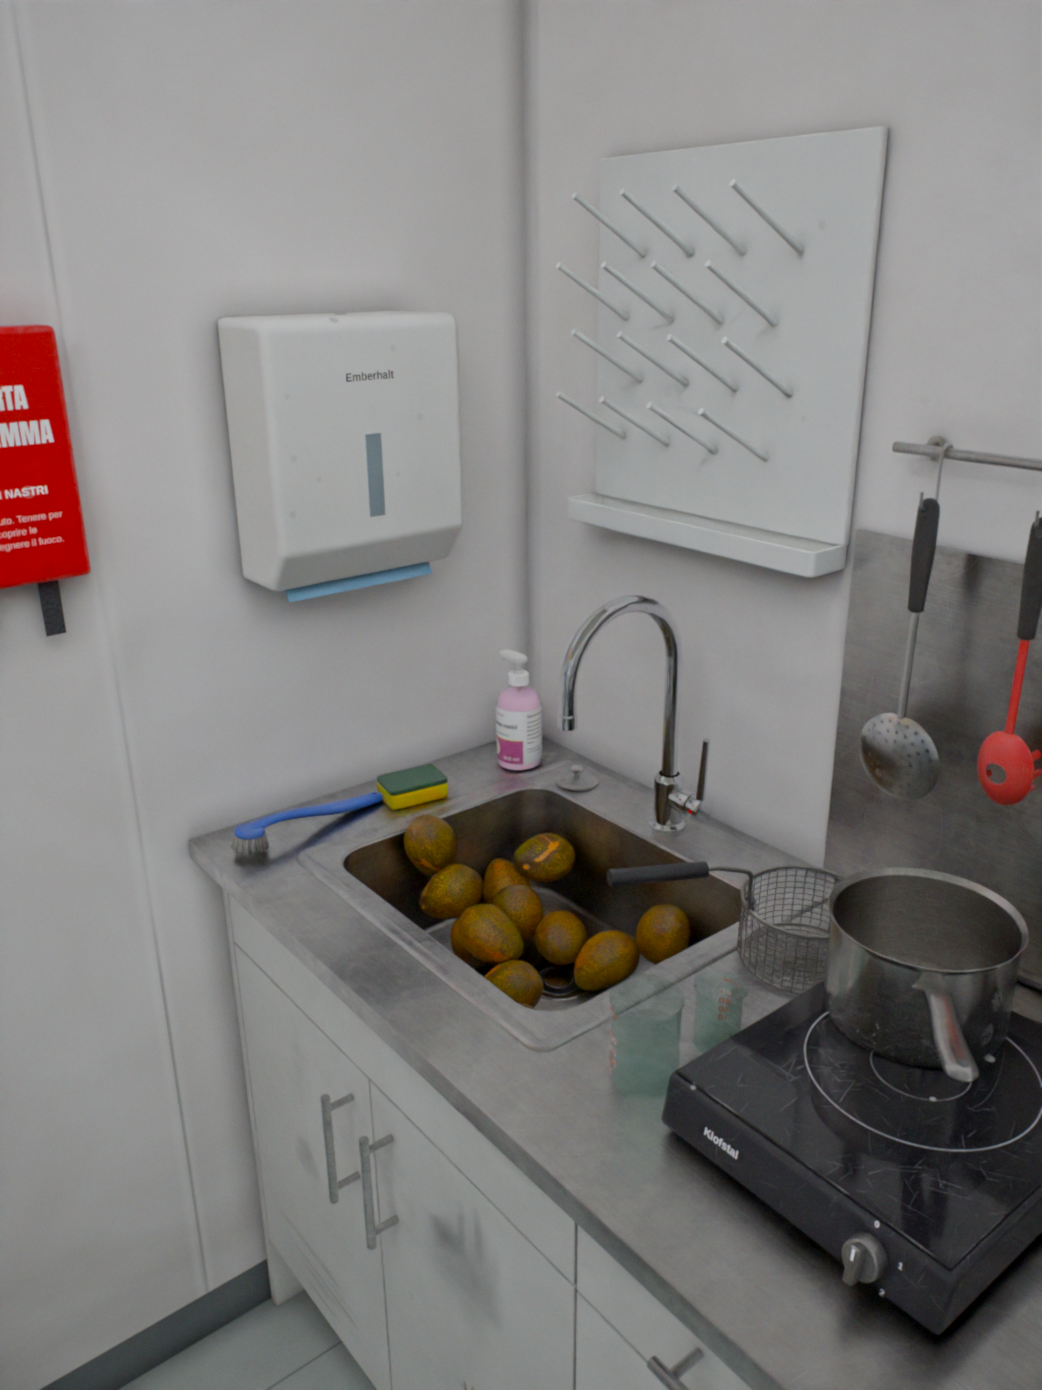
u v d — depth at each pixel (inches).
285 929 53.61
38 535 51.16
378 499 57.84
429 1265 53.17
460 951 60.60
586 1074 43.75
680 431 58.38
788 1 48.48
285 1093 63.79
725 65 51.75
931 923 45.16
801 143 48.91
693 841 61.12
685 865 47.03
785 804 59.39
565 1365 44.70
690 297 52.78
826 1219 35.22
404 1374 59.13
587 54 58.24
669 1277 34.94
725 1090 39.14
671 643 58.52
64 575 52.41
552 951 60.54
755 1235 36.42
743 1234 36.46
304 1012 58.73
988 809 49.47
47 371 49.51
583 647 54.33
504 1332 48.41
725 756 62.10
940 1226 33.53
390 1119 52.84
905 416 48.63
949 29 43.35
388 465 57.68
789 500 53.86
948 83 43.86
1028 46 41.23
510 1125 41.20
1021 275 43.34
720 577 59.32
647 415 59.99
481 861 66.88
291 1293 75.66
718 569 59.30
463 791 67.46
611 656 67.80
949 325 46.10
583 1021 46.57
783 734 58.37
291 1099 63.22
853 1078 39.65
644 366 59.34
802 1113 38.04
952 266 45.43
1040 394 43.82
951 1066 32.35
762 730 59.47
